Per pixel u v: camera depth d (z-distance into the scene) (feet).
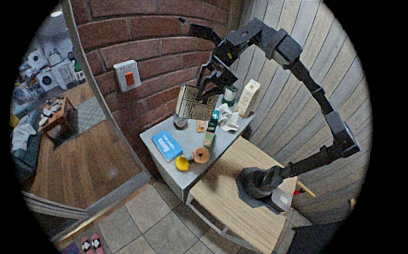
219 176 1.642
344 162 1.355
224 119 2.028
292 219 2.772
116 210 2.946
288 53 0.438
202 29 0.554
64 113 4.383
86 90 8.473
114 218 2.749
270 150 3.081
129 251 2.128
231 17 1.711
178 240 2.572
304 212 2.676
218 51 0.667
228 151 1.966
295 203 2.942
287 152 2.629
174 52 1.510
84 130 5.162
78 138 4.762
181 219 3.038
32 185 2.409
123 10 0.735
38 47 5.555
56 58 8.304
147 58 1.301
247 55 2.298
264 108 2.675
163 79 1.700
